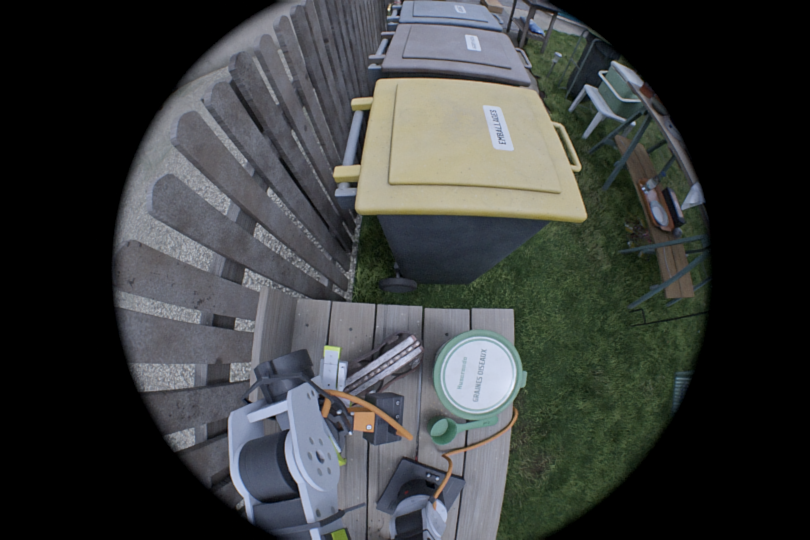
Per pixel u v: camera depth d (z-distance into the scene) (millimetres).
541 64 2123
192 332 302
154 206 219
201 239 324
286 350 446
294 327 484
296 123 593
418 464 387
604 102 1443
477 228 587
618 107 1318
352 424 251
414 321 488
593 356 1186
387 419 256
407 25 751
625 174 1575
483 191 461
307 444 136
